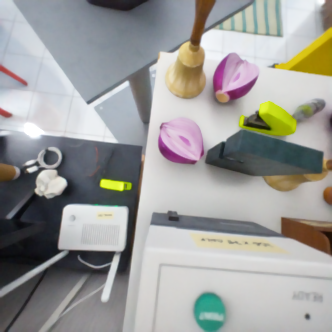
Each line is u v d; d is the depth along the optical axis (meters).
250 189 0.234
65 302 0.302
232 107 0.252
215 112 0.248
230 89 0.203
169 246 0.107
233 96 0.209
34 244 0.385
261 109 0.200
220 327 0.093
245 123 0.243
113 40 0.286
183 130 0.189
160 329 0.094
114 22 0.292
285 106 0.258
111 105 1.008
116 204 0.411
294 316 0.100
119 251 0.374
